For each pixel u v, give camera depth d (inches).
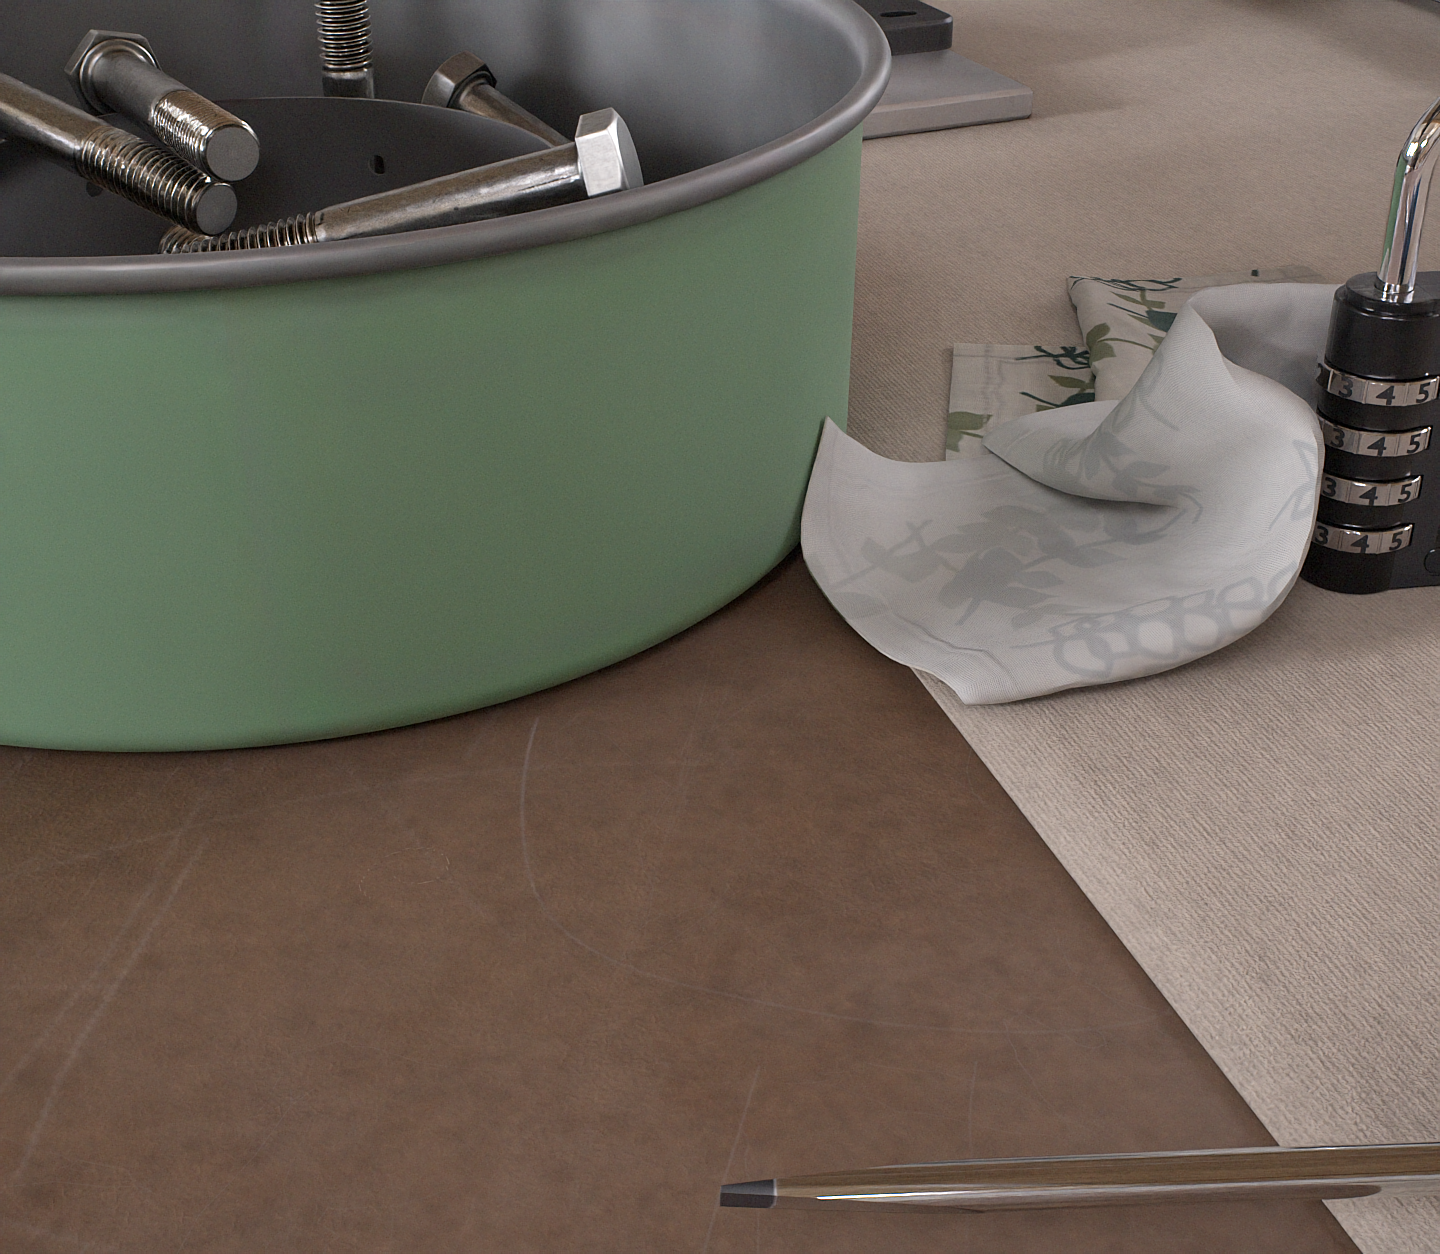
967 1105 10.27
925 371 18.47
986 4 30.95
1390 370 13.92
